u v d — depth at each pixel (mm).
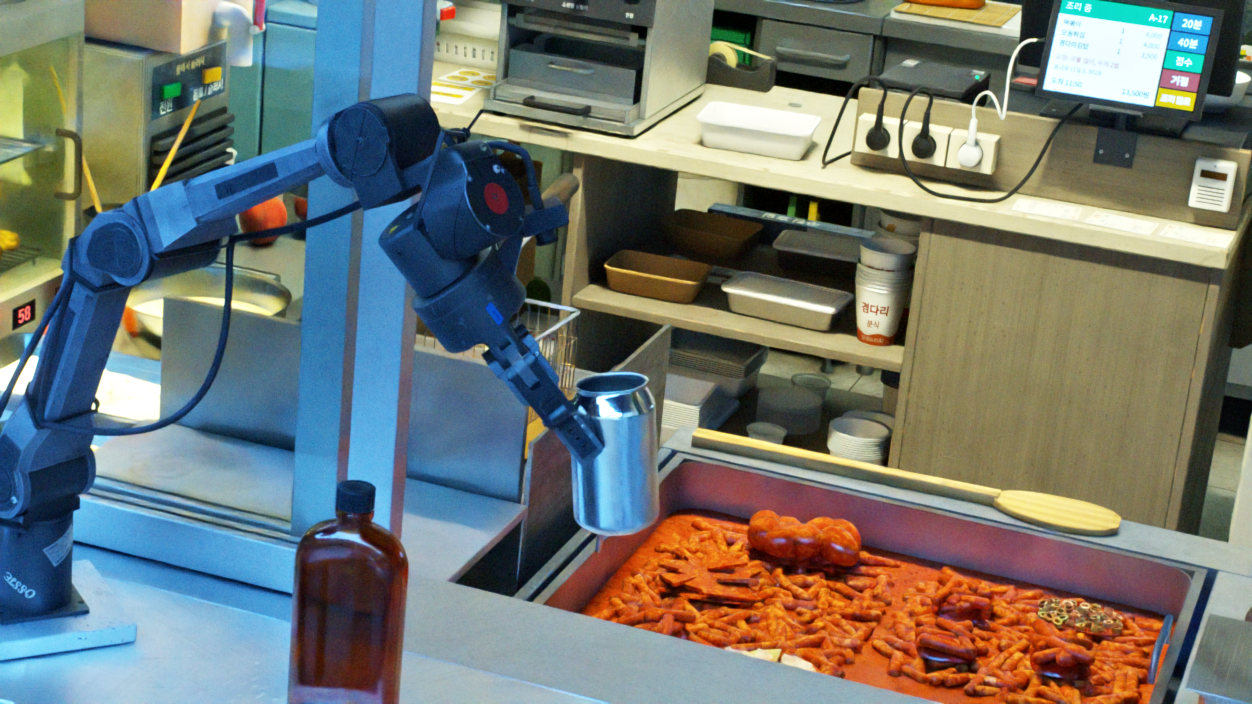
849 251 4390
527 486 2553
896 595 2719
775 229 4532
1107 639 2653
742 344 4593
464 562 2412
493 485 2576
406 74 2096
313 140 1838
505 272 1815
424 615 2276
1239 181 3827
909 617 2669
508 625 2272
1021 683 2525
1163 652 2646
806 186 3946
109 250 1969
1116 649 2632
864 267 4016
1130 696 2518
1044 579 2775
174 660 2150
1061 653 2537
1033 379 3919
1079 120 3983
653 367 2900
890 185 3931
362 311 2176
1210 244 3764
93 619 2171
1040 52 4052
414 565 2396
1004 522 2794
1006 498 2833
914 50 5512
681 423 4214
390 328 2171
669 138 4087
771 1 5523
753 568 2725
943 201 3877
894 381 4441
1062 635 2568
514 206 1773
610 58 4228
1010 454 3968
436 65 4425
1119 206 3901
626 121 4040
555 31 4097
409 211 1821
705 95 4396
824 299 4116
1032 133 3916
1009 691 2517
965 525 2789
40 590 2159
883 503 2816
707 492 2888
